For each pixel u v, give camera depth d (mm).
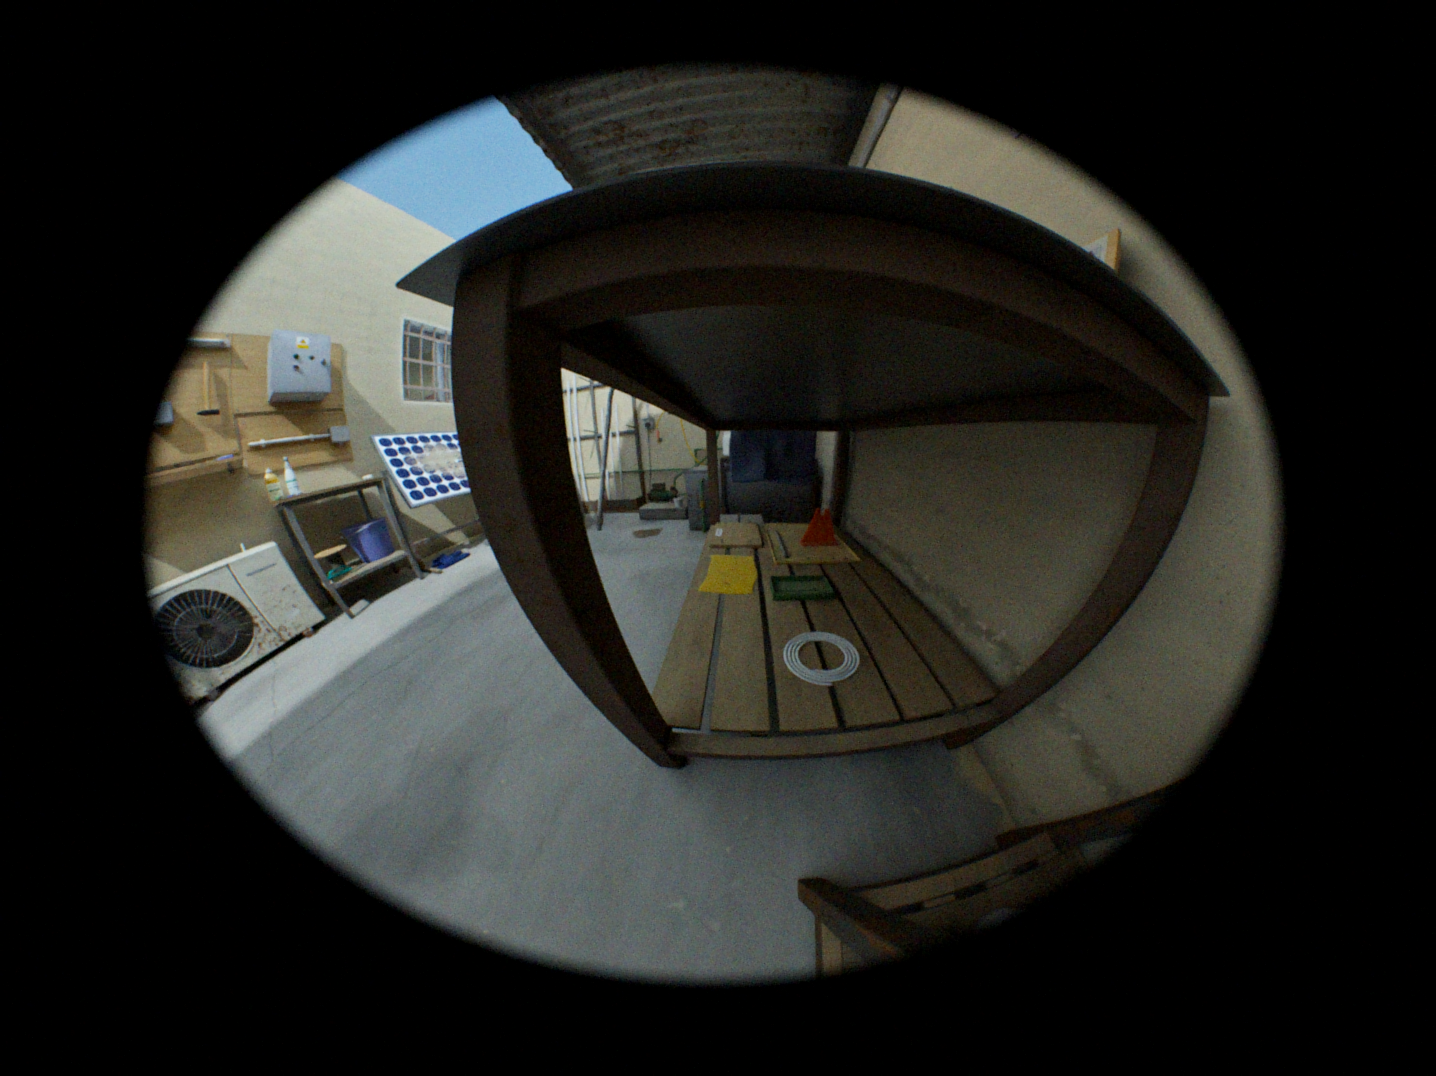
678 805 257
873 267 56
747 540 1024
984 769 205
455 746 285
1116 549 139
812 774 308
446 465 1264
